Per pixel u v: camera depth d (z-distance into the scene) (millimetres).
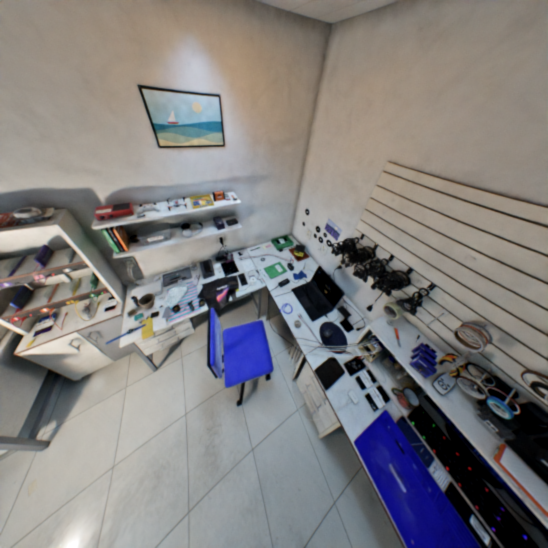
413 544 981
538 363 928
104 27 982
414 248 1205
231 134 1483
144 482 1490
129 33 1018
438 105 985
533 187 816
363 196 1454
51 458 1578
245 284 1910
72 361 1669
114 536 1373
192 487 1477
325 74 1526
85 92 1057
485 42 850
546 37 755
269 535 1382
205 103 1289
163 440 1618
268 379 1900
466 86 903
